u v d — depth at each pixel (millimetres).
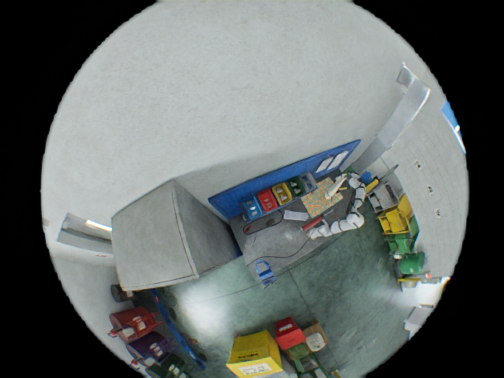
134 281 337
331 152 1044
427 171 889
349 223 730
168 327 1154
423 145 830
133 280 338
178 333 1204
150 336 783
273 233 1345
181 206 521
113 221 452
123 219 460
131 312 867
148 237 431
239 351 866
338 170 1637
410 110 370
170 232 444
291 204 1465
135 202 498
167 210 481
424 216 1074
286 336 1007
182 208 524
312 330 1232
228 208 1141
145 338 649
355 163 1393
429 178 864
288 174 1059
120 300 837
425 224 1032
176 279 372
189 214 577
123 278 330
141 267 372
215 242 783
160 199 502
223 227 1277
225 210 1152
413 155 1166
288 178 1139
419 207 1226
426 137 689
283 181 1149
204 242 603
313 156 972
